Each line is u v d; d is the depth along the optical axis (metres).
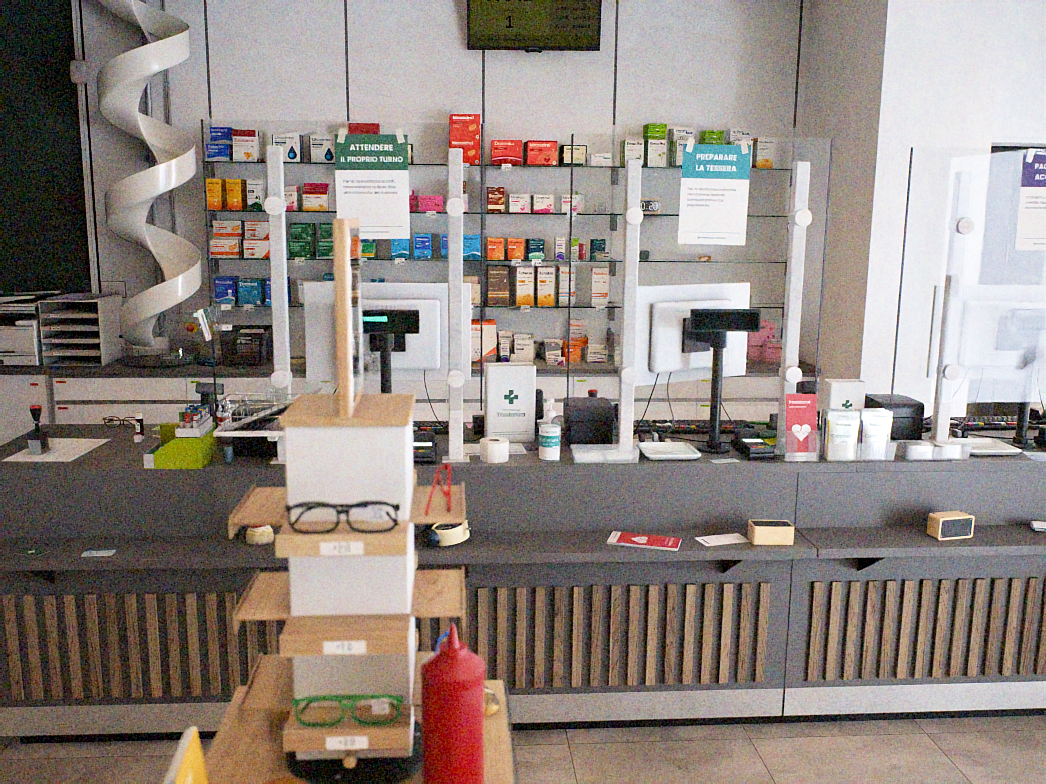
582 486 2.990
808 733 3.214
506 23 4.873
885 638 3.144
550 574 3.037
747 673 3.147
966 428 3.506
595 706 3.129
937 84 4.232
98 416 4.728
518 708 3.112
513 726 3.211
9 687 2.982
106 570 2.935
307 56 4.934
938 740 3.177
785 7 5.053
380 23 4.929
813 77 5.019
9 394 4.678
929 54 4.205
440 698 1.174
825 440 3.093
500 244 4.957
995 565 3.138
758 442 3.121
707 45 5.062
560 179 5.137
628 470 2.990
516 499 2.983
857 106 4.475
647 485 3.004
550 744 3.135
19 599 2.933
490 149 5.083
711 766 3.016
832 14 4.764
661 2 5.005
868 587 3.109
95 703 3.011
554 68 5.030
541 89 5.045
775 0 5.043
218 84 4.929
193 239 5.063
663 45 5.046
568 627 3.074
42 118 4.928
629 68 5.056
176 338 5.152
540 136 5.089
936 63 4.215
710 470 3.009
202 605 2.976
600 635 3.073
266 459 3.009
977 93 4.251
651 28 5.026
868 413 3.056
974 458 3.108
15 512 2.882
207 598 2.960
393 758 1.308
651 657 3.099
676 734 3.201
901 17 4.168
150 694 3.018
